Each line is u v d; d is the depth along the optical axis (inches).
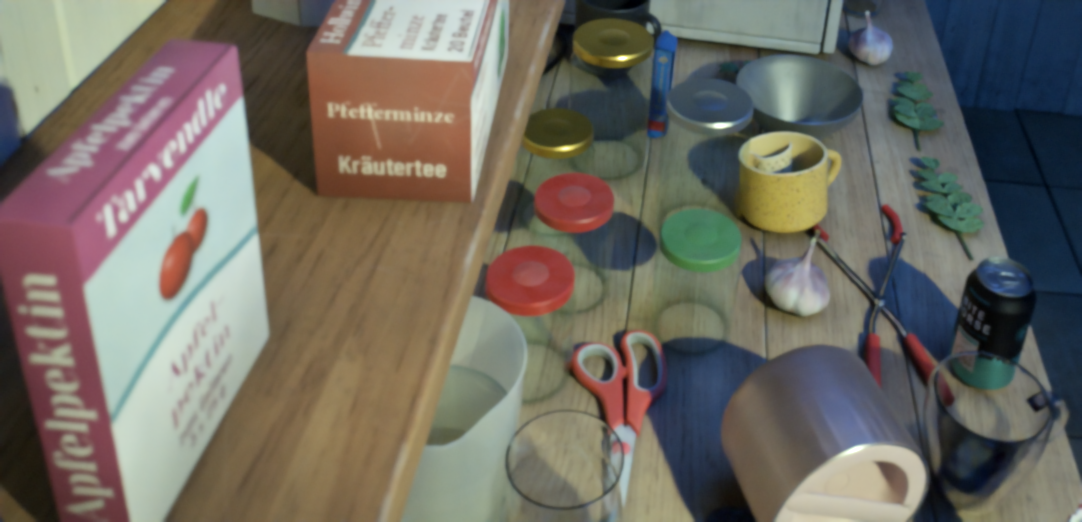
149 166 11.22
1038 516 32.56
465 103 17.01
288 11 22.25
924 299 40.31
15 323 10.52
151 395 11.83
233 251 13.50
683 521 31.18
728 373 36.19
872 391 30.28
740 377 36.09
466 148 17.39
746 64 48.34
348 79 16.70
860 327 38.70
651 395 34.52
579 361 35.41
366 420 13.94
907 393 36.23
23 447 13.13
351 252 16.60
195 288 12.58
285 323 15.23
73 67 19.85
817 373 30.15
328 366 14.64
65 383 10.85
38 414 11.06
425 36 17.17
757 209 42.00
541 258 34.26
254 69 20.73
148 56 20.78
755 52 55.16
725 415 30.88
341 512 12.78
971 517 32.29
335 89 16.76
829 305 39.52
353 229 17.06
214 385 13.40
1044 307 93.55
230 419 13.75
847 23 59.05
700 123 38.66
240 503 12.75
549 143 39.68
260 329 14.65
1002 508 32.67
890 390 36.27
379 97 16.87
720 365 36.46
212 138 12.58
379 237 16.95
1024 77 119.23
